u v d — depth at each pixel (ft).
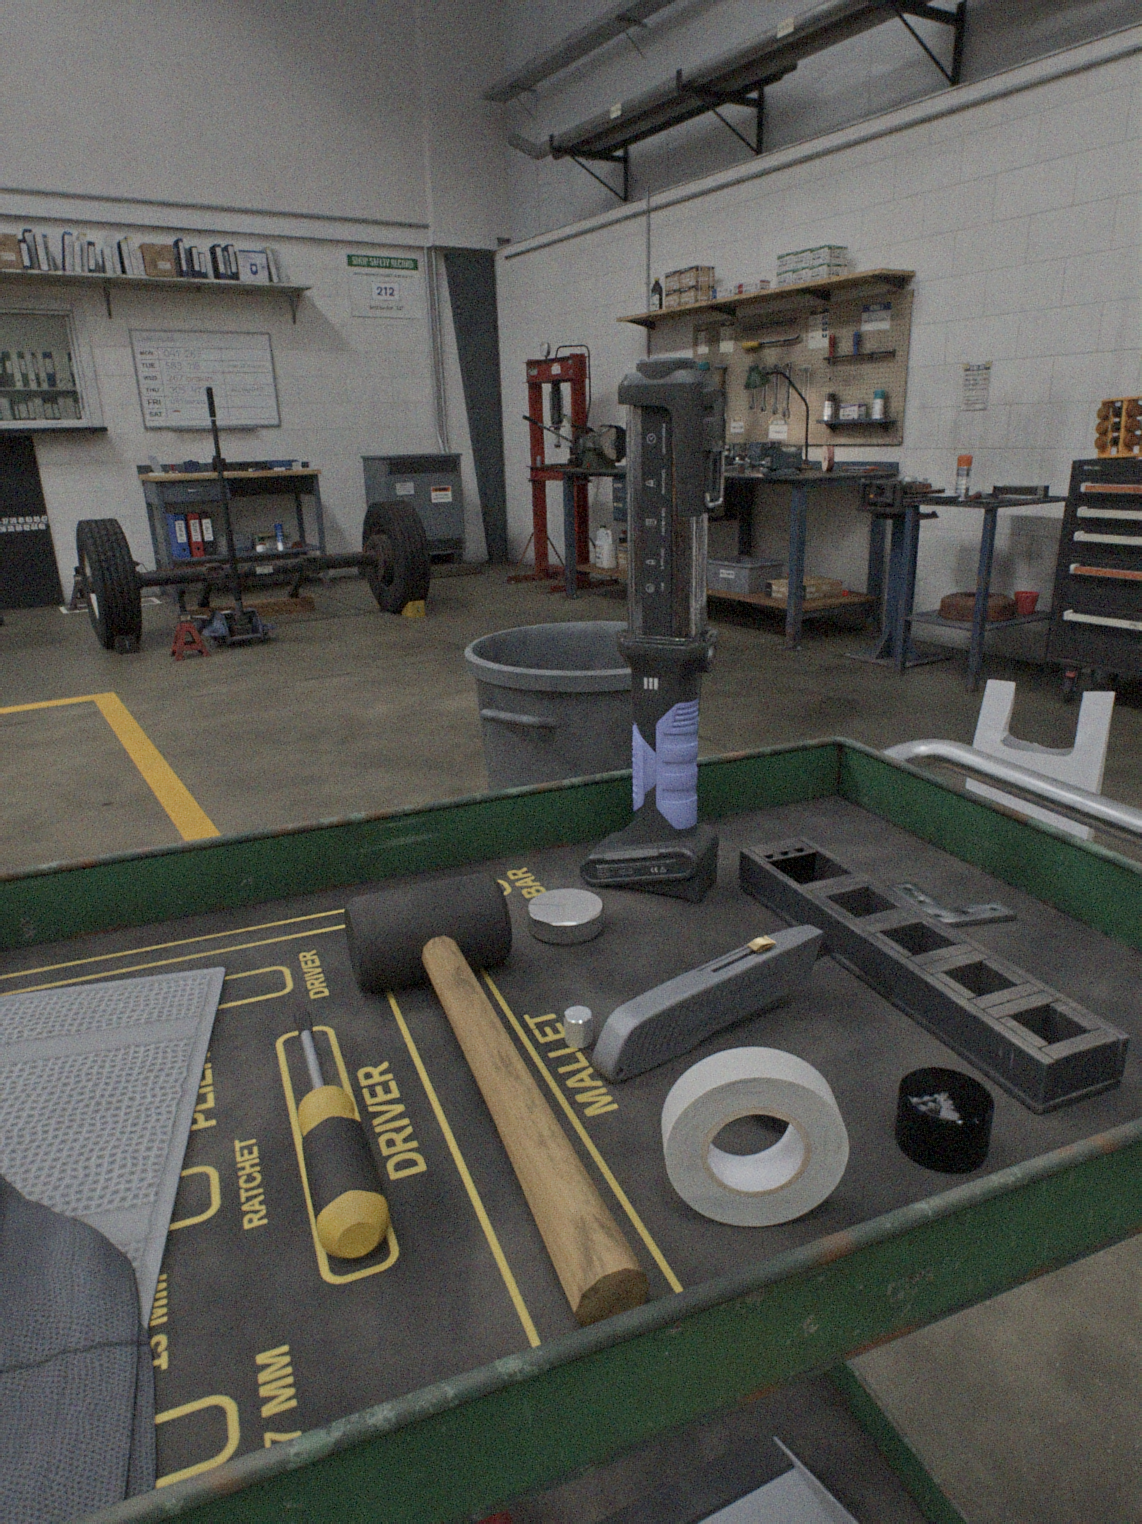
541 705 5.963
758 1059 1.267
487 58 26.114
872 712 13.480
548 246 25.413
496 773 6.447
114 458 24.217
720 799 2.686
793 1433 3.195
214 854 2.199
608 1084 1.606
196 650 18.645
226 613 18.583
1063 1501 3.599
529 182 26.432
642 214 22.049
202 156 23.510
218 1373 1.126
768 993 1.749
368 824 2.317
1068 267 14.307
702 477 1.935
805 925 1.838
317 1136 1.379
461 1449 0.945
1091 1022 1.568
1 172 21.565
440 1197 1.377
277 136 24.250
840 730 12.726
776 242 18.896
